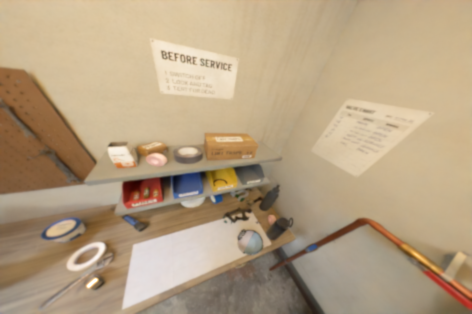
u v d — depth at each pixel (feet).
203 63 1.727
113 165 1.722
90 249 2.083
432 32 1.404
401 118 1.672
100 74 1.467
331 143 2.471
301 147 3.092
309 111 2.785
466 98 1.292
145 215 2.674
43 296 1.625
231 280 3.842
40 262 1.880
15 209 2.141
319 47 2.137
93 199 2.552
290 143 3.374
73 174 1.959
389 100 1.748
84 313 1.559
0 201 1.980
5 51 1.167
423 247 1.666
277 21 1.714
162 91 1.770
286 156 3.564
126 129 1.934
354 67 2.022
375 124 1.895
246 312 3.350
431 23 1.402
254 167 3.239
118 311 1.604
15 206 2.109
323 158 2.658
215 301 3.441
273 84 2.283
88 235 2.242
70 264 1.861
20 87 1.284
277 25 1.743
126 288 1.776
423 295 1.722
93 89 1.528
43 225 2.280
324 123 2.543
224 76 1.919
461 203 1.394
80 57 1.338
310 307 3.543
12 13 1.065
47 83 1.375
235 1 1.461
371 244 2.146
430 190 1.558
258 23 1.659
